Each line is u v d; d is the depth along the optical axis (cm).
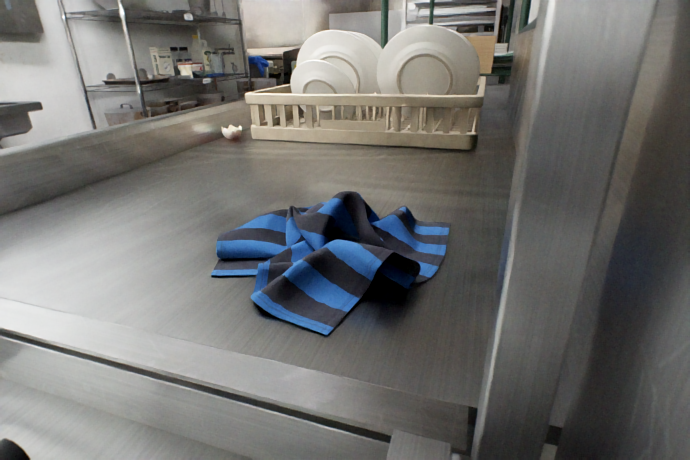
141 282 35.5
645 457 10.6
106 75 242.5
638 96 18.4
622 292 13.3
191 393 26.1
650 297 11.3
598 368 14.7
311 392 23.7
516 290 13.8
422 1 289.4
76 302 32.9
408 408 22.5
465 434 20.9
